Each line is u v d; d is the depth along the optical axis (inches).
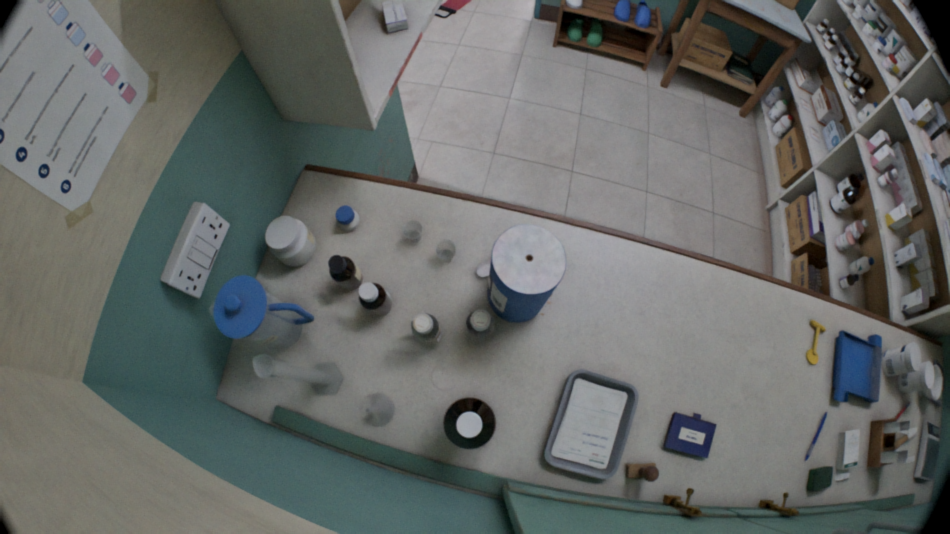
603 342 28.39
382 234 31.61
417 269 30.58
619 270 30.17
